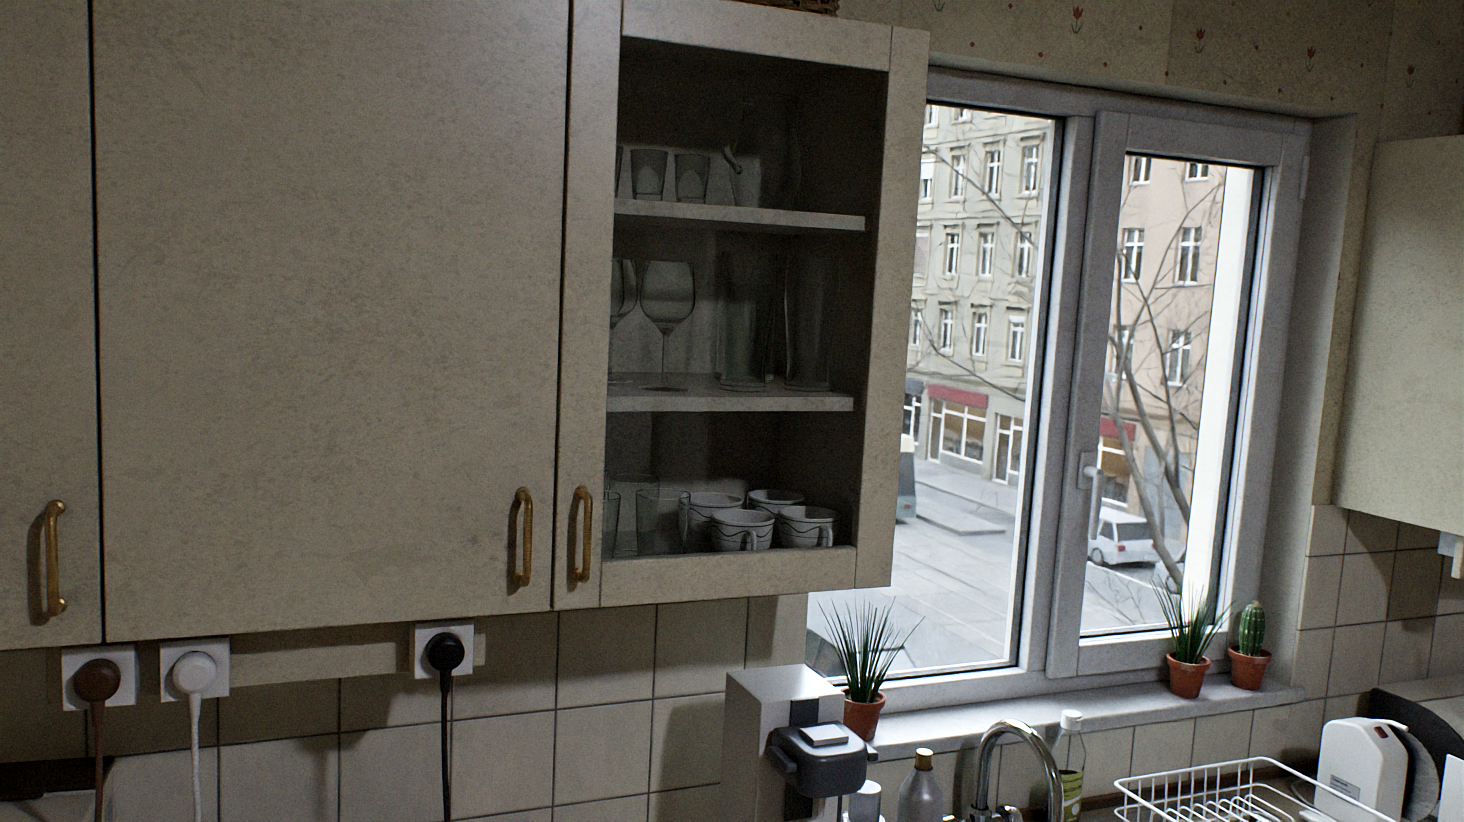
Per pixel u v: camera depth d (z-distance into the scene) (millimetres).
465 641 1289
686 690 1737
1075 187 2014
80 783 1305
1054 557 2113
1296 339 2252
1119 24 1886
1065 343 2053
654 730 1726
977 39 1785
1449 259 2017
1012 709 2070
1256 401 2227
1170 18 1925
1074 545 2099
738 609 1753
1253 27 1998
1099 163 2000
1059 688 2162
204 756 1477
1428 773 1974
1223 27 1972
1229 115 2128
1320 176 2201
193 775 1181
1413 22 2148
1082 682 2183
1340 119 2160
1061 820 1701
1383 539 2307
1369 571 2304
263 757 1506
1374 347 2151
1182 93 2017
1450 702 2228
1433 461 2045
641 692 1708
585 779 1693
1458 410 2003
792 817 1506
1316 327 2210
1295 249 2241
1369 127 2142
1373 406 2154
